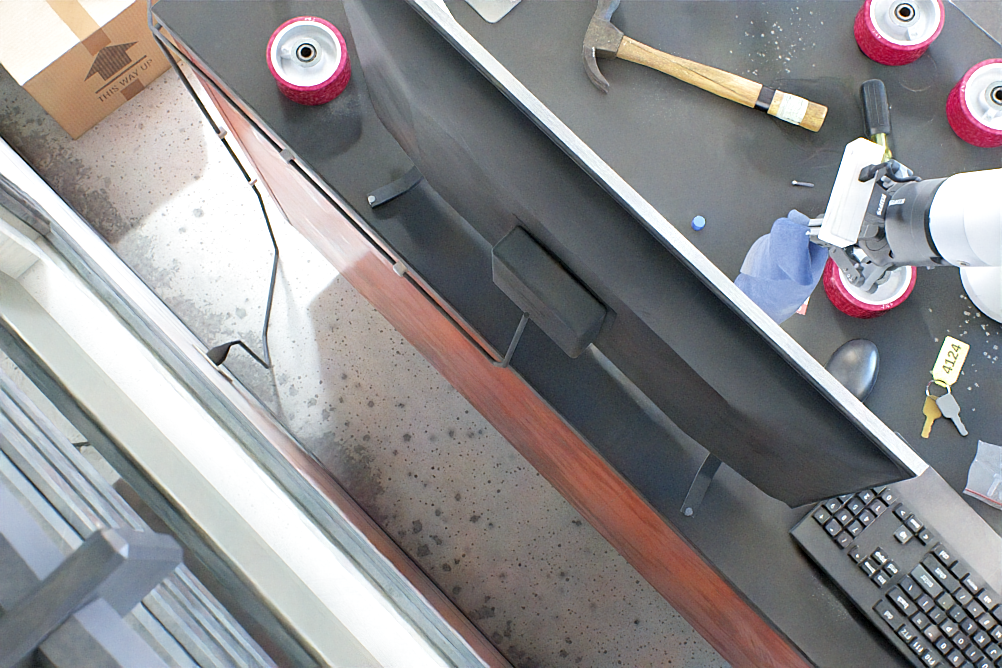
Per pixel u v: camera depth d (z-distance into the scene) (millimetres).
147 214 2655
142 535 240
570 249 1149
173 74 2723
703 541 1458
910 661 1415
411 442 2553
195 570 1366
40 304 1383
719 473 1475
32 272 1391
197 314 2609
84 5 2433
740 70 1583
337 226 1878
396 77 1184
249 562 1324
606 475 1634
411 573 2065
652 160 1558
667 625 2477
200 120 2701
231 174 2675
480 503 2527
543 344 1507
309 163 1556
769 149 1561
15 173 1988
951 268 1529
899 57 1556
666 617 2480
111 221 2652
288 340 2598
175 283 2623
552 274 1214
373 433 2557
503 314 1515
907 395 1495
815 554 1438
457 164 1244
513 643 2469
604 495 1826
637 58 1564
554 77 1581
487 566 2501
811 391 1015
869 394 1495
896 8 1547
